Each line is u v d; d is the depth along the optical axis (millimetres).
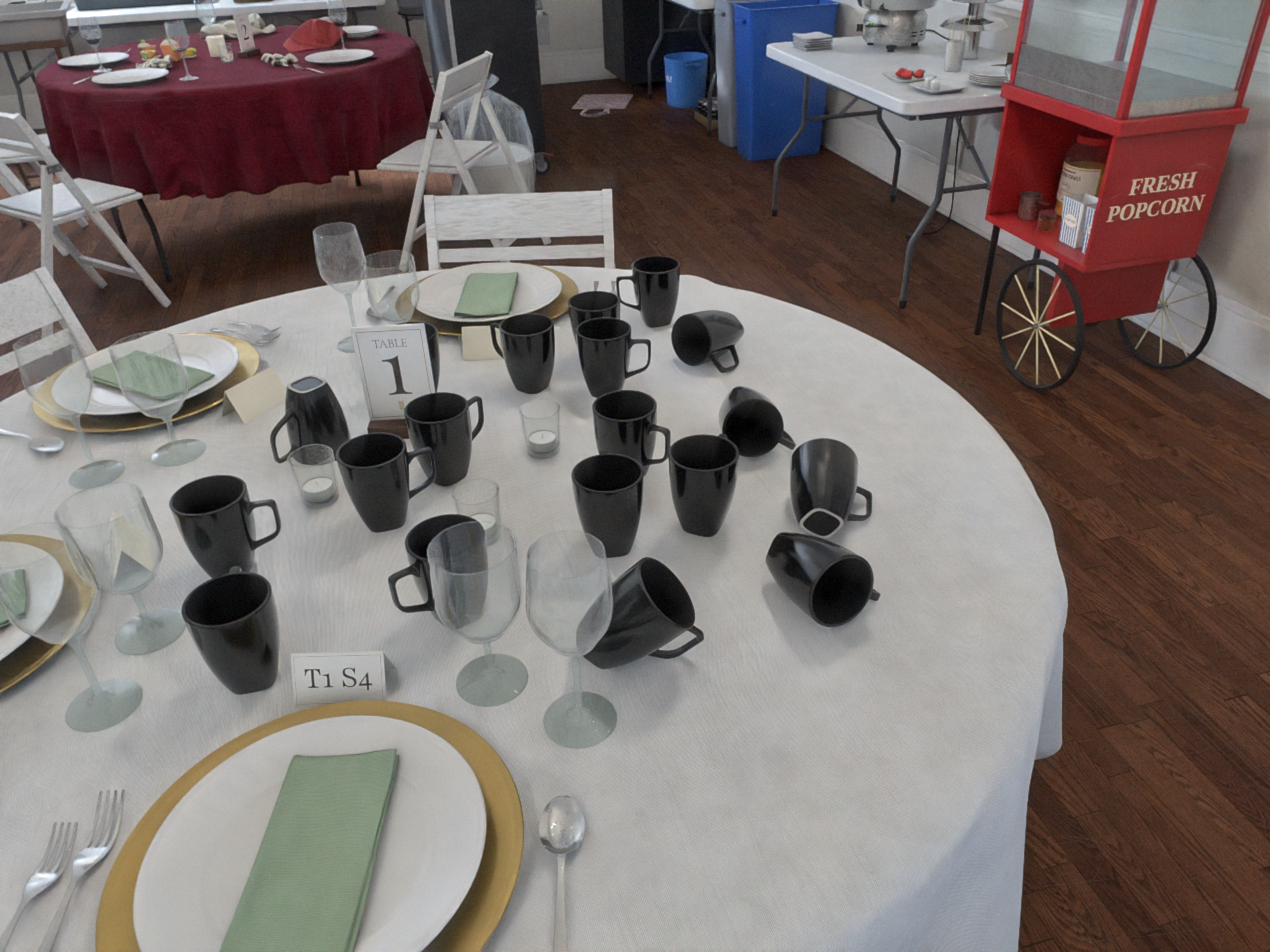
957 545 1106
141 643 1011
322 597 1065
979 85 3246
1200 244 3047
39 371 3298
